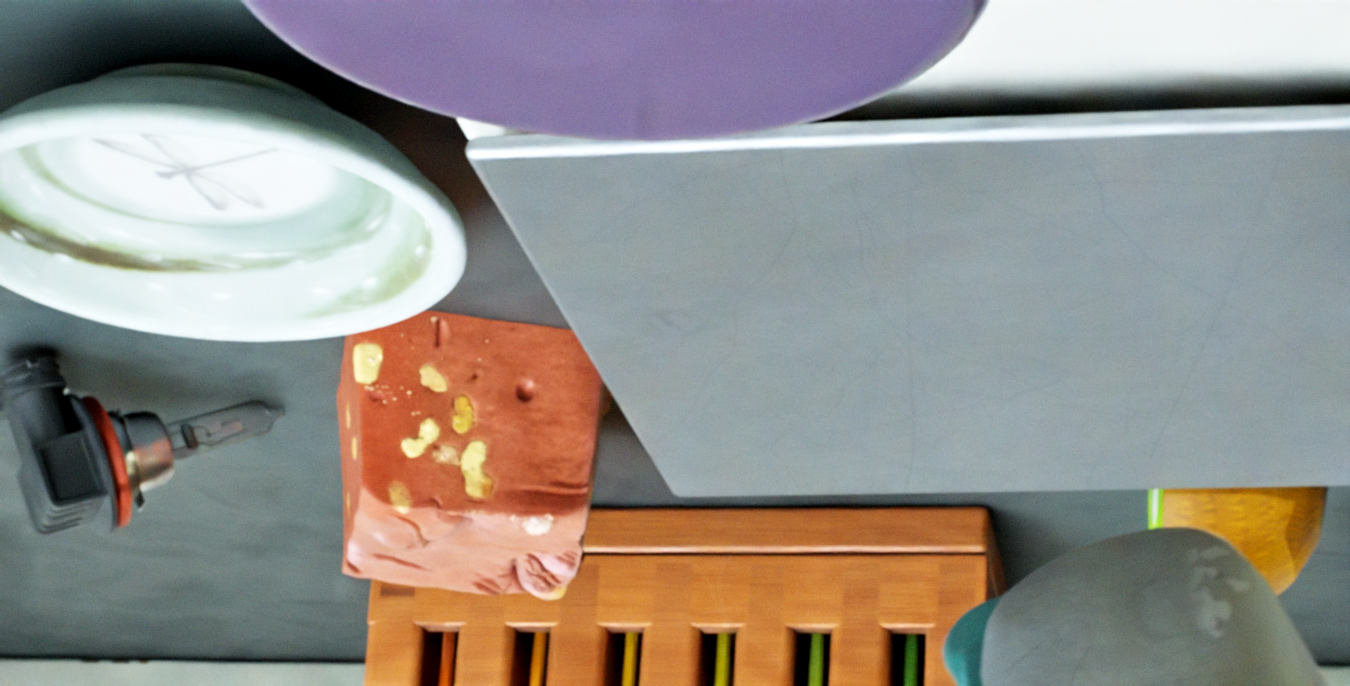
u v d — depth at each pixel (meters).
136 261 0.608
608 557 0.759
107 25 0.548
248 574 0.832
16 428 0.693
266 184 0.584
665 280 0.509
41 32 0.551
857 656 0.740
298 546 0.808
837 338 0.527
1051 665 0.124
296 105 0.543
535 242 0.498
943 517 0.749
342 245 0.601
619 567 0.758
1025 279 0.501
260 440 0.737
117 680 0.909
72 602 0.865
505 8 0.330
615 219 0.488
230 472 0.759
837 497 0.751
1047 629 0.126
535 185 0.478
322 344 0.679
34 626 0.889
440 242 0.569
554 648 0.753
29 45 0.556
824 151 0.462
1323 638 0.833
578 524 0.656
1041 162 0.461
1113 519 0.755
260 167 0.578
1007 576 0.798
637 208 0.484
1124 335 0.519
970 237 0.487
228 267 0.610
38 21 0.547
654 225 0.490
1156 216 0.476
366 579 0.830
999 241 0.488
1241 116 0.448
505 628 0.757
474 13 0.331
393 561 0.681
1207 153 0.455
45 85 0.571
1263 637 0.123
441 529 0.654
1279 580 0.636
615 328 0.529
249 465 0.753
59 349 0.691
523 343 0.661
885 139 0.459
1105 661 0.123
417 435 0.651
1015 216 0.479
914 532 0.749
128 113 0.529
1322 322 0.510
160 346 0.686
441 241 0.568
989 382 0.542
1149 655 0.122
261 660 0.906
